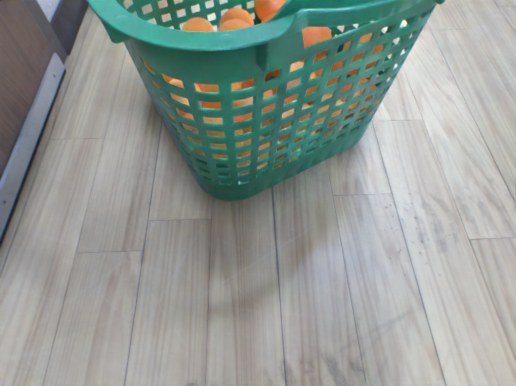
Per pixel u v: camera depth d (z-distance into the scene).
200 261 0.477
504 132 0.608
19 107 0.535
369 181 0.550
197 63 0.279
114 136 0.591
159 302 0.447
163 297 0.450
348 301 0.451
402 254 0.486
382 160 0.573
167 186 0.540
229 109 0.332
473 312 0.446
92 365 0.407
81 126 0.602
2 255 0.477
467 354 0.420
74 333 0.426
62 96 0.639
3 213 0.485
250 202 0.527
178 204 0.523
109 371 0.404
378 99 0.484
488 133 0.607
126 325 0.431
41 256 0.477
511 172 0.563
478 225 0.512
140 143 0.584
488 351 0.422
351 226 0.508
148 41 0.247
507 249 0.492
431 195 0.538
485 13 0.798
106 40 0.727
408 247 0.492
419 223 0.512
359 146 0.588
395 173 0.559
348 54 0.352
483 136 0.603
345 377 0.405
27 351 0.414
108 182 0.542
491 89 0.665
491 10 0.804
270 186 0.538
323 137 0.491
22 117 0.542
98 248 0.485
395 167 0.565
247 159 0.426
